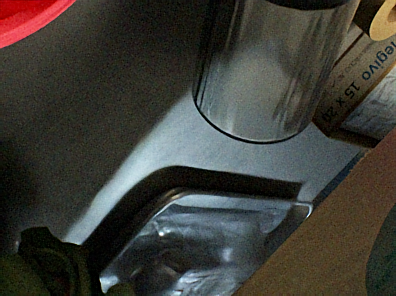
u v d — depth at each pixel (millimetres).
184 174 788
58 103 578
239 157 839
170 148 731
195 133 740
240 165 855
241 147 824
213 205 886
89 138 636
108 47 567
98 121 626
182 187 790
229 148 808
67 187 669
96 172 681
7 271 580
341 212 464
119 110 634
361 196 459
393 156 452
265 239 1075
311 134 916
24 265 583
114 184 715
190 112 706
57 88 564
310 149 947
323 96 817
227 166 837
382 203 452
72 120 604
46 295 571
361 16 710
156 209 758
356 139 895
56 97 571
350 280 457
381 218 452
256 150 853
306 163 972
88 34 543
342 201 464
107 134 648
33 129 582
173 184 789
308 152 950
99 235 769
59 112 586
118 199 740
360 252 456
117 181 715
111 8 538
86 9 523
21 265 581
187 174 792
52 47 529
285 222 1067
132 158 701
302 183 1014
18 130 572
